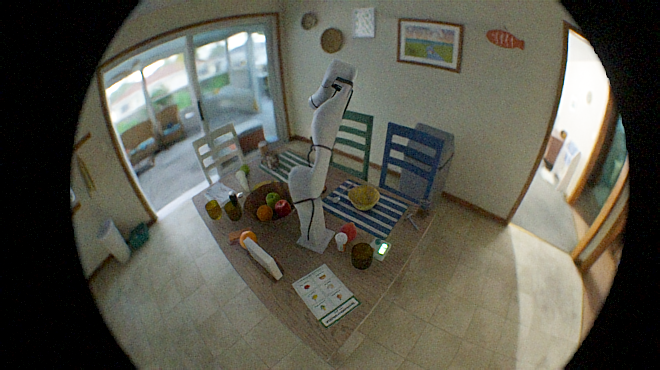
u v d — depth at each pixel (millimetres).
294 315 580
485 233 1725
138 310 885
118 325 625
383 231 870
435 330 1087
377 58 1824
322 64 2272
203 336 951
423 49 1491
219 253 1575
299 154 1409
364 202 1005
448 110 1675
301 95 2789
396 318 1193
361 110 2303
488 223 1823
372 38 1720
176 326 936
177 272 1337
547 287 1104
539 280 1191
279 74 2609
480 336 975
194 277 1338
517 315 1013
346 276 707
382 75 1902
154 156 3333
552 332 747
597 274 898
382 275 706
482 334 983
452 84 1519
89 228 848
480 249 1585
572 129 2077
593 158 1350
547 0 466
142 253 1395
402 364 923
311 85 2570
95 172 896
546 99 994
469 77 1384
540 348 695
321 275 706
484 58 1203
